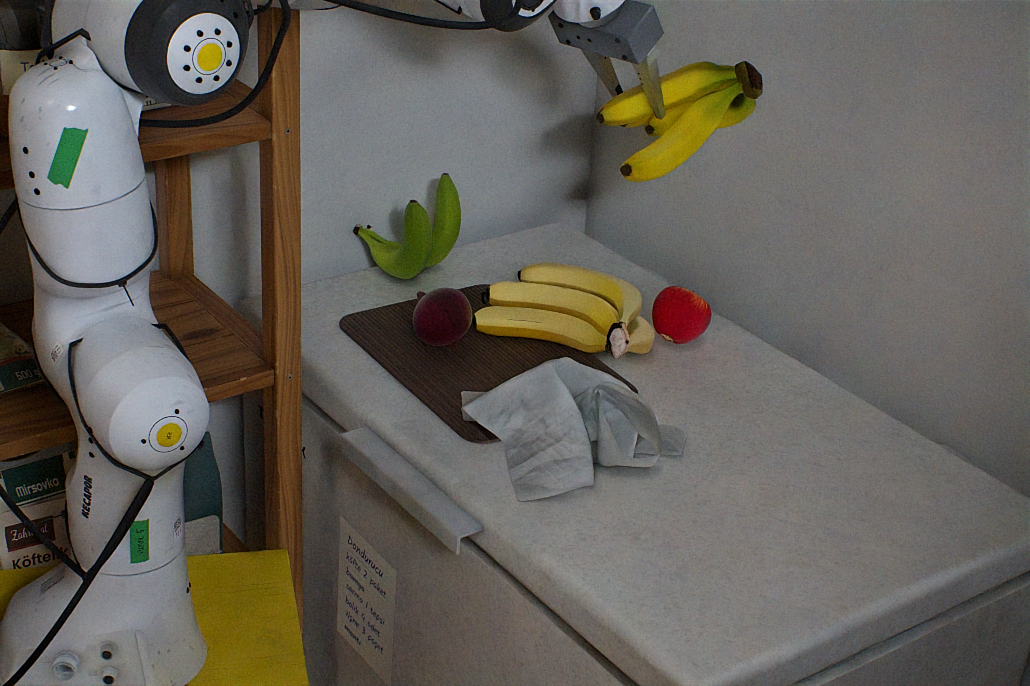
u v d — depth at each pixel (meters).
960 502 1.826
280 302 1.863
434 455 1.852
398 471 1.850
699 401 1.992
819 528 1.765
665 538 1.733
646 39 1.751
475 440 1.878
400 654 2.008
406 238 2.174
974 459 2.003
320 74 2.145
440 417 1.921
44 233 1.414
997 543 1.759
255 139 1.758
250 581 1.822
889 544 1.746
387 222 2.310
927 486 1.851
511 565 1.736
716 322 2.179
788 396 2.014
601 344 2.043
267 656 1.711
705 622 1.610
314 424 2.053
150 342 1.484
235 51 1.370
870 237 2.057
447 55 2.252
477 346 2.075
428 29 2.216
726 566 1.695
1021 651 1.866
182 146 1.709
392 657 2.028
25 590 1.662
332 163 2.214
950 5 1.872
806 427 1.951
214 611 1.771
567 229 2.415
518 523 1.743
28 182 1.394
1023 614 1.831
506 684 1.812
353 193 2.255
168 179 2.033
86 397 1.461
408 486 1.824
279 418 1.931
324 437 2.039
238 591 1.805
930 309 2.004
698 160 2.288
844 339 2.137
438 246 2.240
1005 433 1.954
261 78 1.477
